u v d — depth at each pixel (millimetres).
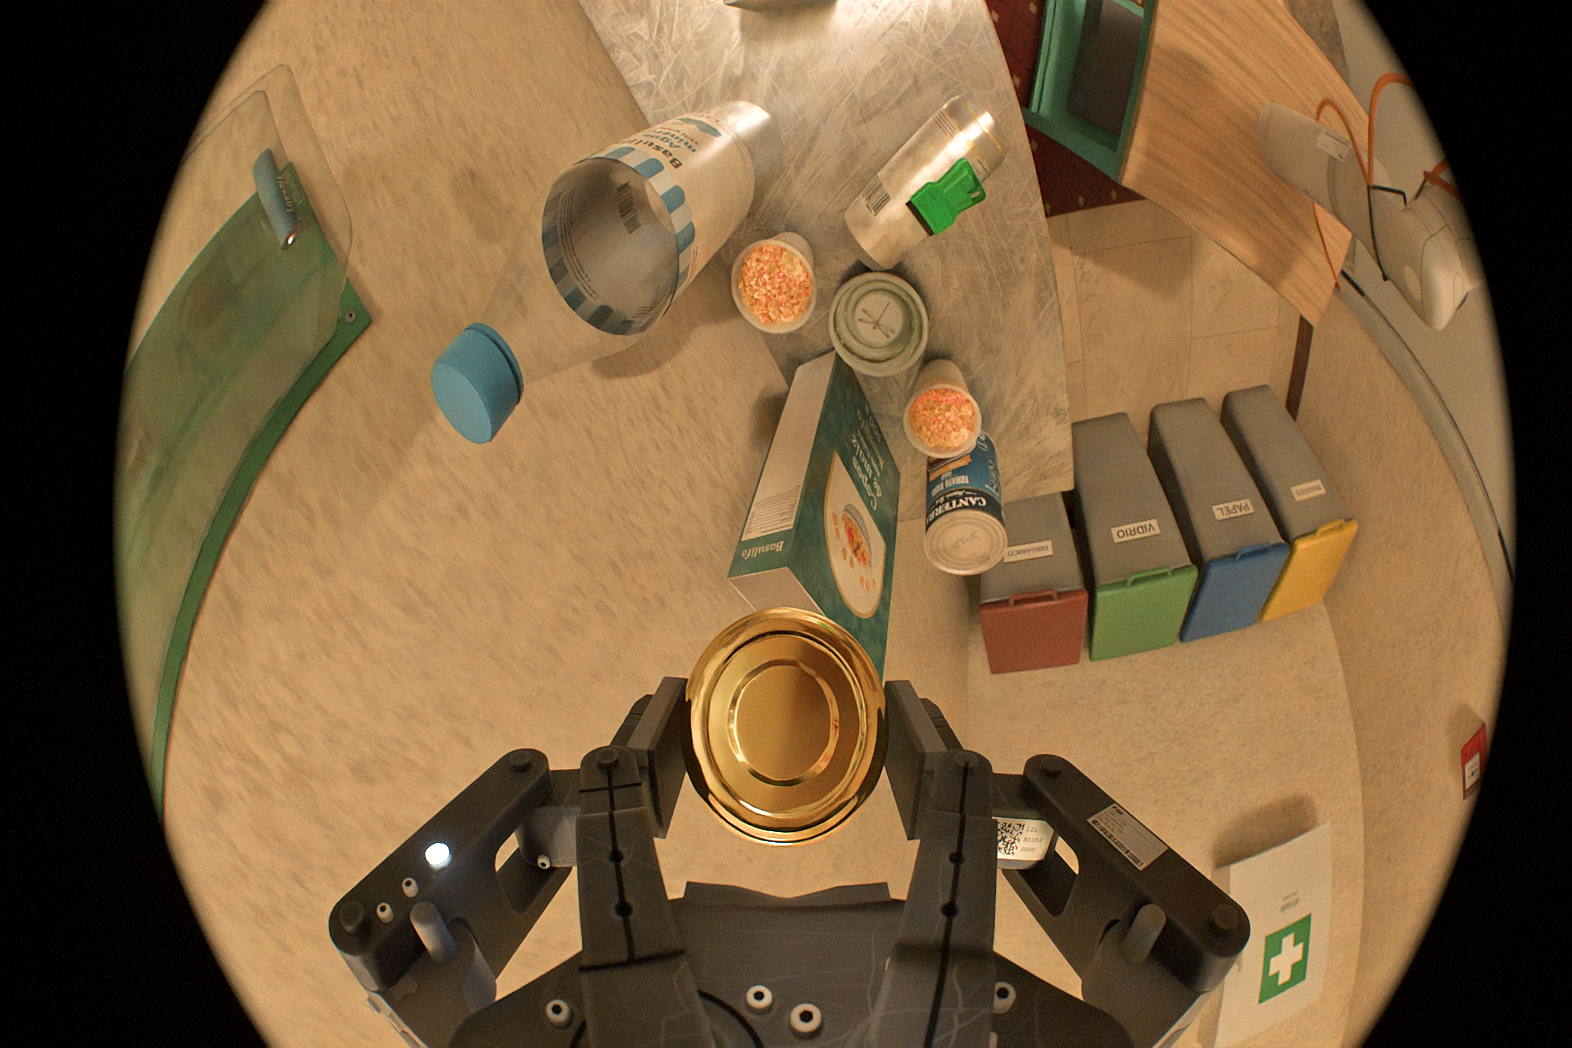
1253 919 418
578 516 237
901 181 272
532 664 195
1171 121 271
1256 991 288
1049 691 1231
